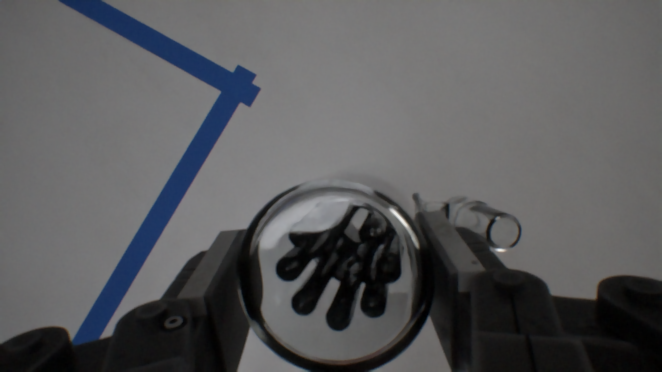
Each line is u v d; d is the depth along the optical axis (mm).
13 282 307
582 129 304
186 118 314
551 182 301
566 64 308
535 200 300
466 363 79
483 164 304
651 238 295
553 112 305
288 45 317
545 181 301
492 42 312
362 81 312
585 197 299
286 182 307
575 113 305
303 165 308
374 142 308
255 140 311
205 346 78
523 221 299
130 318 72
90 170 313
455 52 312
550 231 298
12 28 326
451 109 308
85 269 306
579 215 298
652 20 309
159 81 318
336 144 309
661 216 296
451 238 93
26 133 317
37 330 71
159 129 314
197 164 310
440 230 98
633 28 309
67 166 314
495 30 313
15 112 319
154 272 304
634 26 309
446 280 82
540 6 313
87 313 303
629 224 296
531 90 307
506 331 59
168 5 323
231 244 102
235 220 306
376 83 312
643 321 58
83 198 311
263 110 313
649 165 300
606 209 298
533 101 307
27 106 319
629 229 296
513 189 301
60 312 304
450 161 305
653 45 308
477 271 78
